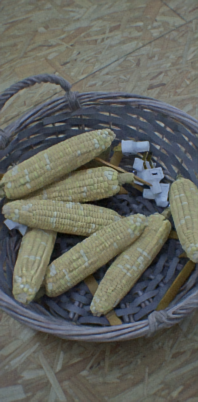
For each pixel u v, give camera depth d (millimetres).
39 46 1234
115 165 995
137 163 993
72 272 894
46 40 1241
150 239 916
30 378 889
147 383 876
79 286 932
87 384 880
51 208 905
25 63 1211
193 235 852
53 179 917
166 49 1210
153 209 1004
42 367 897
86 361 898
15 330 929
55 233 949
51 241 926
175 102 1139
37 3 1303
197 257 834
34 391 879
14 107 1154
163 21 1253
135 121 987
